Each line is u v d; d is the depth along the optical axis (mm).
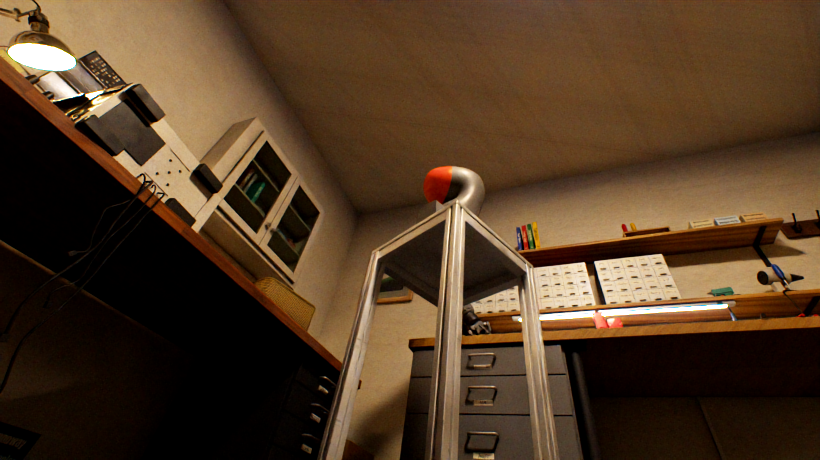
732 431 1465
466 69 2307
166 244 1025
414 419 1354
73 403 1226
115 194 894
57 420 1182
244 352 1537
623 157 2626
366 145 2819
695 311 1734
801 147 2282
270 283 1364
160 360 1513
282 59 2403
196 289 1192
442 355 701
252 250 1868
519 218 2677
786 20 1923
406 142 2755
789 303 1610
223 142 1922
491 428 1246
